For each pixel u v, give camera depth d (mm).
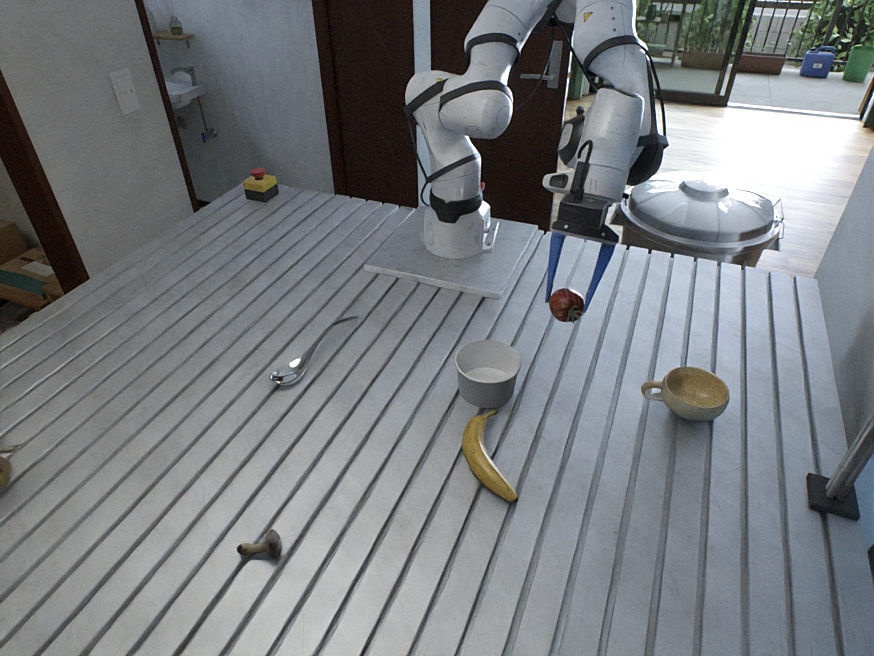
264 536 839
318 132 3031
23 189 1604
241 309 1263
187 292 1320
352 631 719
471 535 821
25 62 1463
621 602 742
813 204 3598
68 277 1764
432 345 1154
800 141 4427
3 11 1392
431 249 1397
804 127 4663
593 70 1125
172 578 778
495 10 1186
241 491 886
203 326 1215
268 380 1081
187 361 1128
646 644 702
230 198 1700
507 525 846
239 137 3255
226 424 996
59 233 1654
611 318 1213
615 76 1106
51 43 1511
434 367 1102
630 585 760
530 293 1290
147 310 1264
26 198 1622
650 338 1159
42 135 1543
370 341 1167
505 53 1190
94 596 760
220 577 778
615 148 939
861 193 1524
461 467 915
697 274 1340
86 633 723
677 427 989
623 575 770
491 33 1177
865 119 4655
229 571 784
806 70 5765
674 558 788
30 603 754
